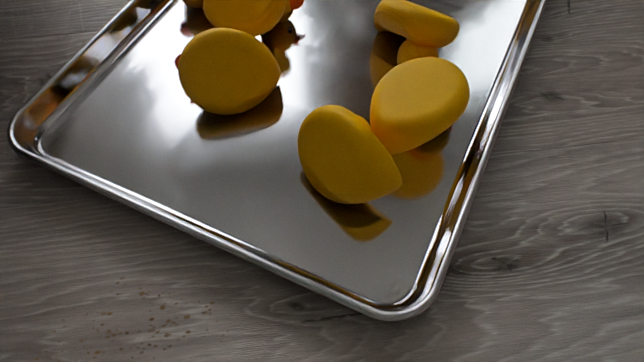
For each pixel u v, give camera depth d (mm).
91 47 464
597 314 349
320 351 337
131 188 405
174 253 376
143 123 440
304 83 464
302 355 336
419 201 397
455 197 394
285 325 347
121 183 407
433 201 397
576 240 379
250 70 422
